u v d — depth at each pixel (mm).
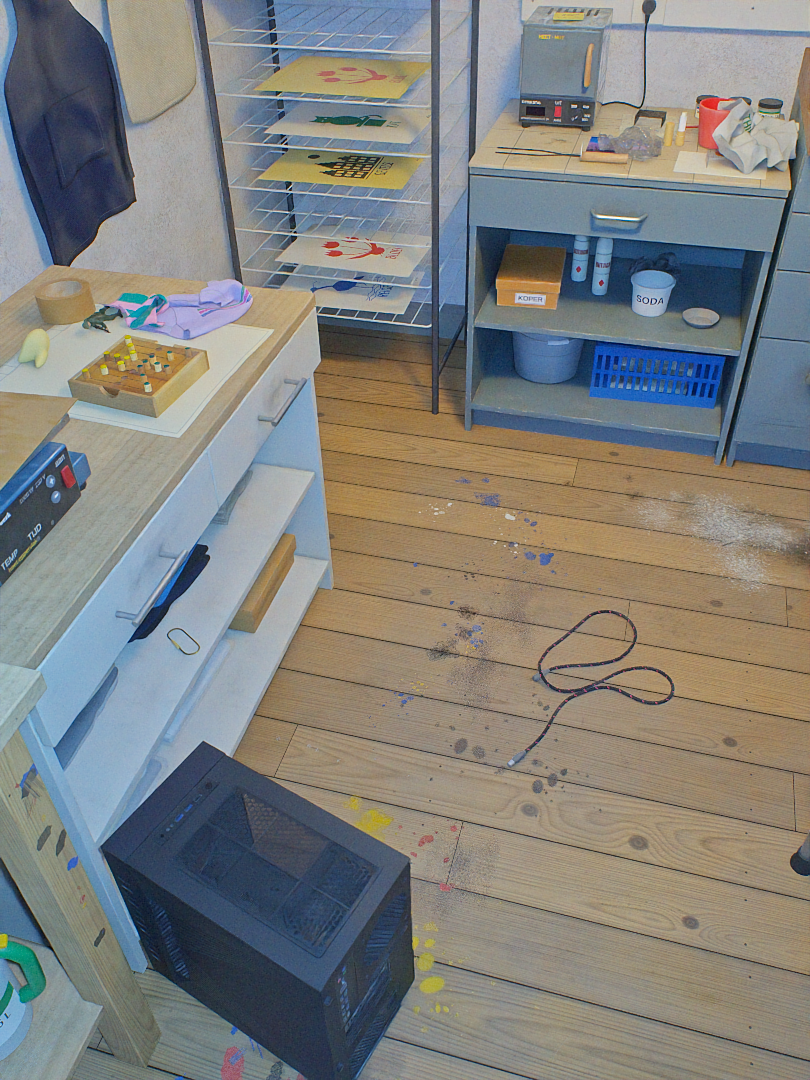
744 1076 1441
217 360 1597
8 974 1244
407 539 2433
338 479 2638
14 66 1714
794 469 2633
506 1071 1453
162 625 1705
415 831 1778
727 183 2142
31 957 1217
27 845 1042
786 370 2397
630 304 2641
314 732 1961
